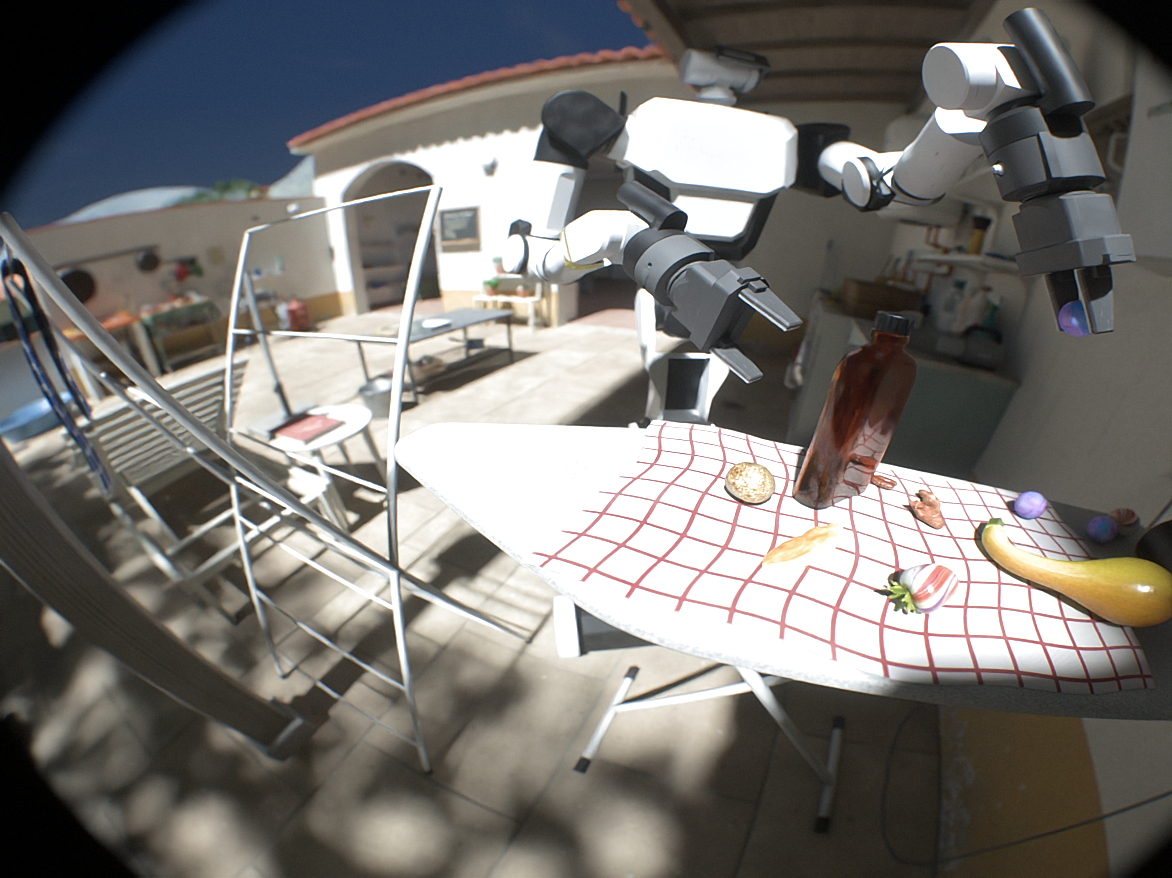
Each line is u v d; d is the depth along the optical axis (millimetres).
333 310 5549
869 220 2973
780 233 3318
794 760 780
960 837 486
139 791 422
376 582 1227
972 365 1051
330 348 3885
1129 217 388
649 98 2881
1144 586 198
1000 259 837
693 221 592
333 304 5508
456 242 4386
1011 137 184
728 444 496
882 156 388
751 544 338
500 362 3374
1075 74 117
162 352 3099
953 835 508
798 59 1832
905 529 358
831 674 230
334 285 5390
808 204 3079
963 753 663
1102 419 619
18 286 233
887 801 651
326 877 423
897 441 1248
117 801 369
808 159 566
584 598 288
